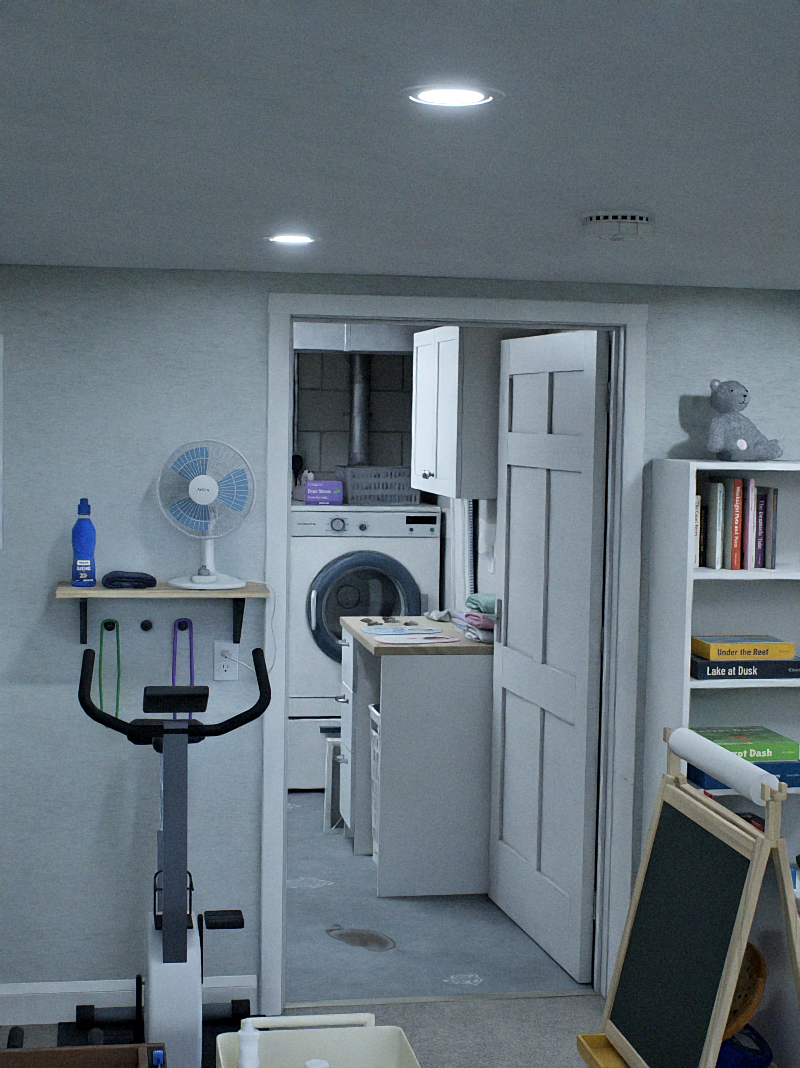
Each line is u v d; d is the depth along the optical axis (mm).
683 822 3381
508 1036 4681
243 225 3520
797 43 1719
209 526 4567
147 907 4744
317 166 2657
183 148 2495
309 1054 2718
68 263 4505
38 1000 4695
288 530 4785
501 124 2242
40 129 2341
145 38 1756
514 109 2130
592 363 5008
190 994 3942
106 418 4628
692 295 4892
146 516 4666
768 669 4702
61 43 1784
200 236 3756
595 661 5048
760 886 2998
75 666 4661
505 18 1640
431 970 5234
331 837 6866
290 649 7616
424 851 6045
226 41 1765
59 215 3386
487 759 6061
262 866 4778
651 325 4877
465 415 5953
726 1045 3175
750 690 4974
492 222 3385
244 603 4555
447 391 6156
